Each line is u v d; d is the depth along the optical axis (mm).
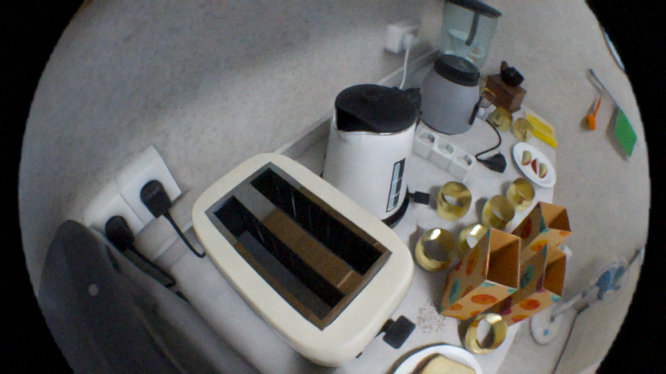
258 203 295
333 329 218
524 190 539
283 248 285
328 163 434
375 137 344
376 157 366
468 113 606
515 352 996
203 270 436
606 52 268
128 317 124
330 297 283
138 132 276
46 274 90
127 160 280
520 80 676
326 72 532
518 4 558
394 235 276
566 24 424
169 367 115
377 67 683
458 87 564
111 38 161
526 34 631
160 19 208
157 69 251
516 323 371
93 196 246
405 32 604
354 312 228
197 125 358
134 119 261
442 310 385
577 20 337
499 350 344
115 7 130
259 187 334
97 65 166
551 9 438
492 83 758
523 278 330
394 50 633
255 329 381
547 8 453
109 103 214
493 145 659
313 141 616
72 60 115
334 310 228
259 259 330
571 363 635
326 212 293
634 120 267
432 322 391
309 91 526
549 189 570
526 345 1006
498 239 324
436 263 410
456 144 650
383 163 375
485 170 599
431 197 545
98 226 236
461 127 639
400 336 237
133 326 121
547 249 306
